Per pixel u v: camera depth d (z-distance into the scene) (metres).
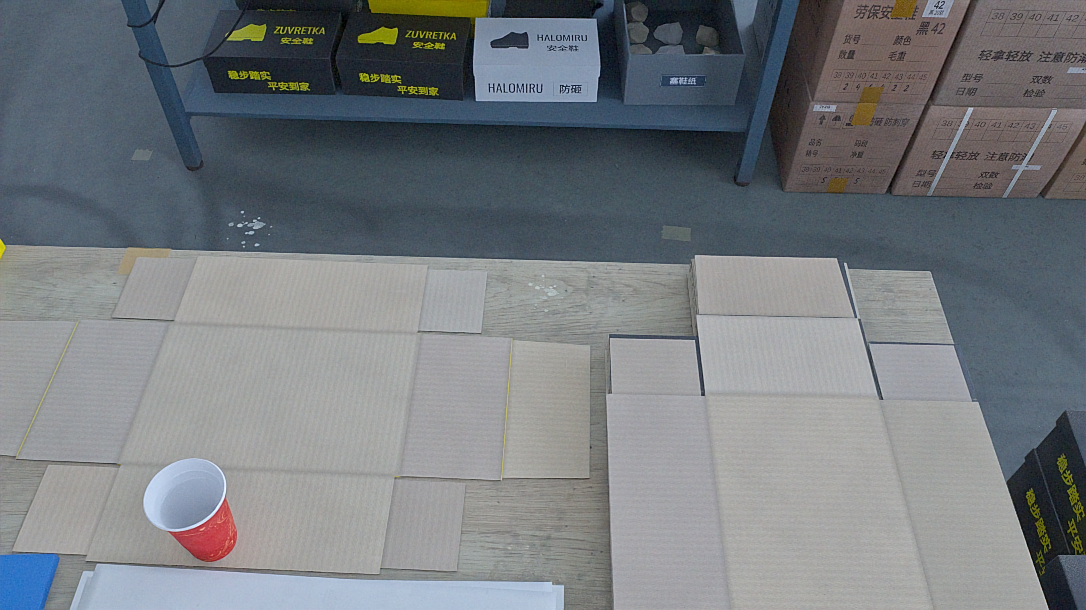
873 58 2.151
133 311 1.181
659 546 0.949
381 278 1.224
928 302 1.218
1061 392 2.098
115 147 2.560
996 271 2.329
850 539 0.958
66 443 1.058
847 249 2.367
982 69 2.166
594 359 1.149
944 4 2.036
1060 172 2.423
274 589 0.932
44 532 0.988
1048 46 2.113
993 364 2.144
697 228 2.405
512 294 1.213
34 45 2.848
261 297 1.200
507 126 2.648
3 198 2.426
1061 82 2.192
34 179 2.473
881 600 0.917
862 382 1.084
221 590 0.931
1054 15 2.049
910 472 1.009
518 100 2.435
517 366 1.138
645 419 1.046
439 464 1.049
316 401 1.100
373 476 1.038
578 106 2.430
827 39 2.144
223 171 2.507
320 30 2.421
